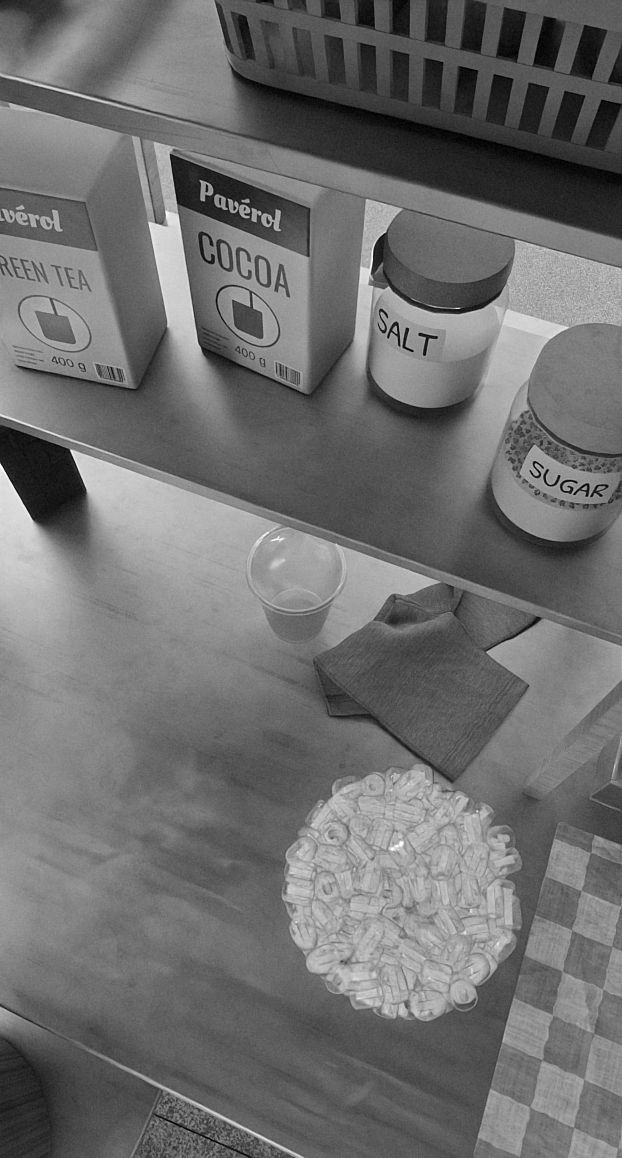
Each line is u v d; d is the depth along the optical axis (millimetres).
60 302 553
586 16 253
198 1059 690
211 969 723
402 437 599
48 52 351
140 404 614
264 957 728
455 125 317
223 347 624
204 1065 688
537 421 476
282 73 326
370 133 323
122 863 767
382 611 879
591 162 308
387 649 831
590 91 283
